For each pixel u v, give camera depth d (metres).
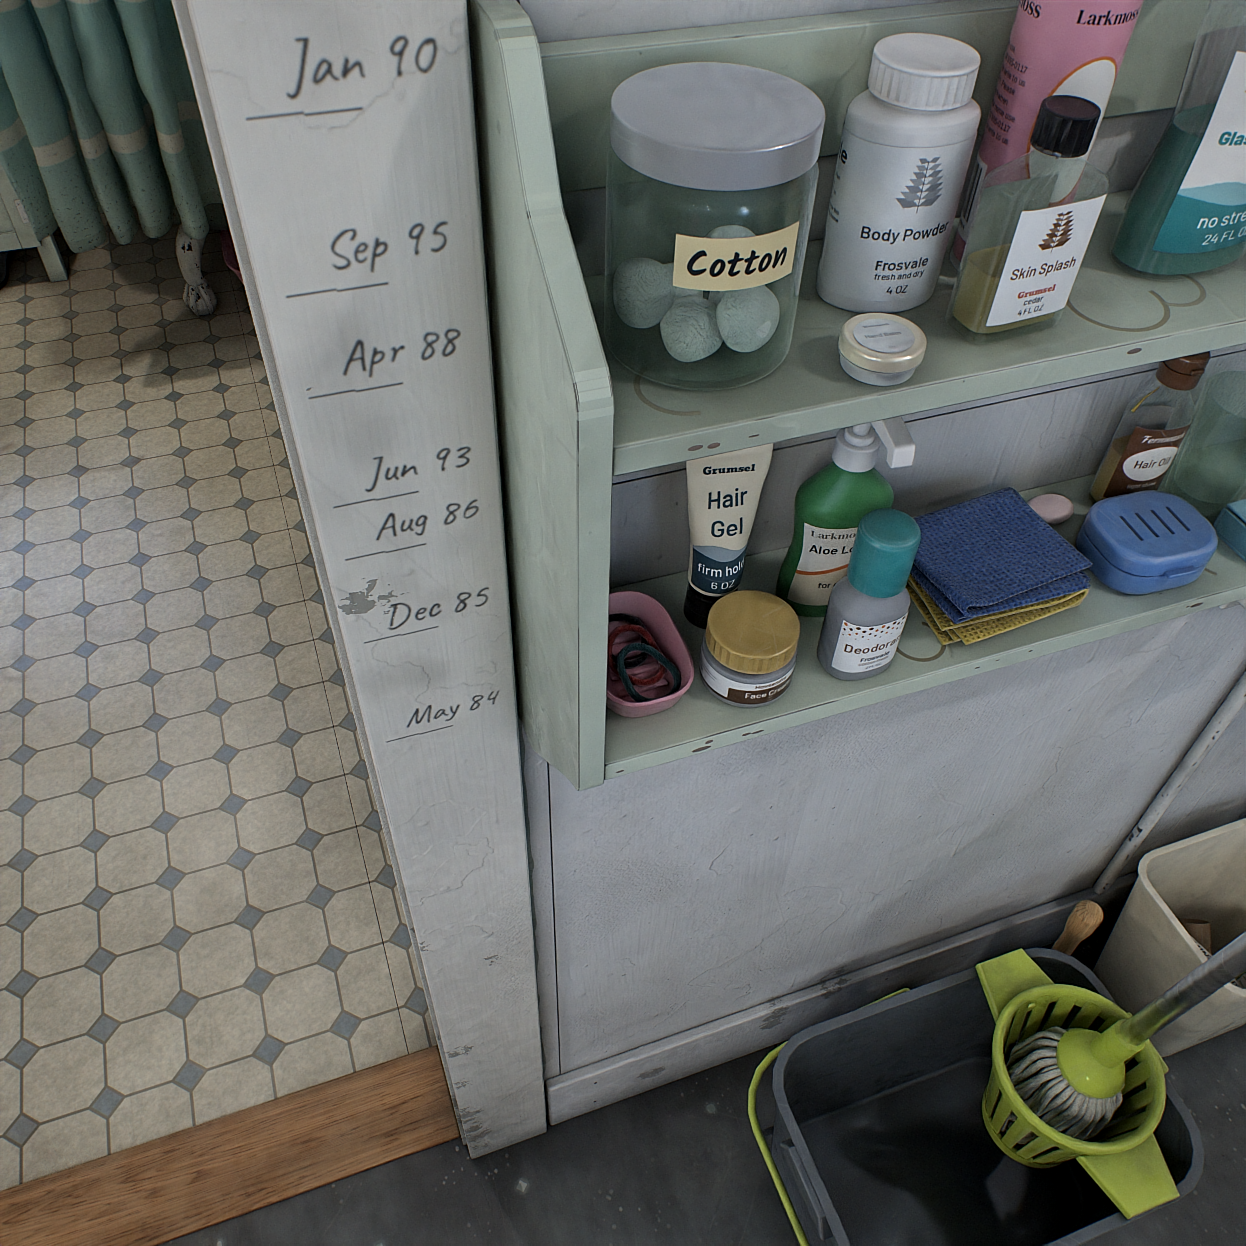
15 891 1.581
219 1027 1.457
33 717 1.791
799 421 0.469
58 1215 1.296
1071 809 1.266
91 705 1.812
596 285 0.527
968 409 0.703
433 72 0.422
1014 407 0.716
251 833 1.658
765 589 0.708
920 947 1.429
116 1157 1.341
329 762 1.750
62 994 1.481
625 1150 1.369
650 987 1.209
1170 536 0.705
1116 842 1.403
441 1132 1.373
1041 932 1.518
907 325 0.483
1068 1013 1.229
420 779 0.749
